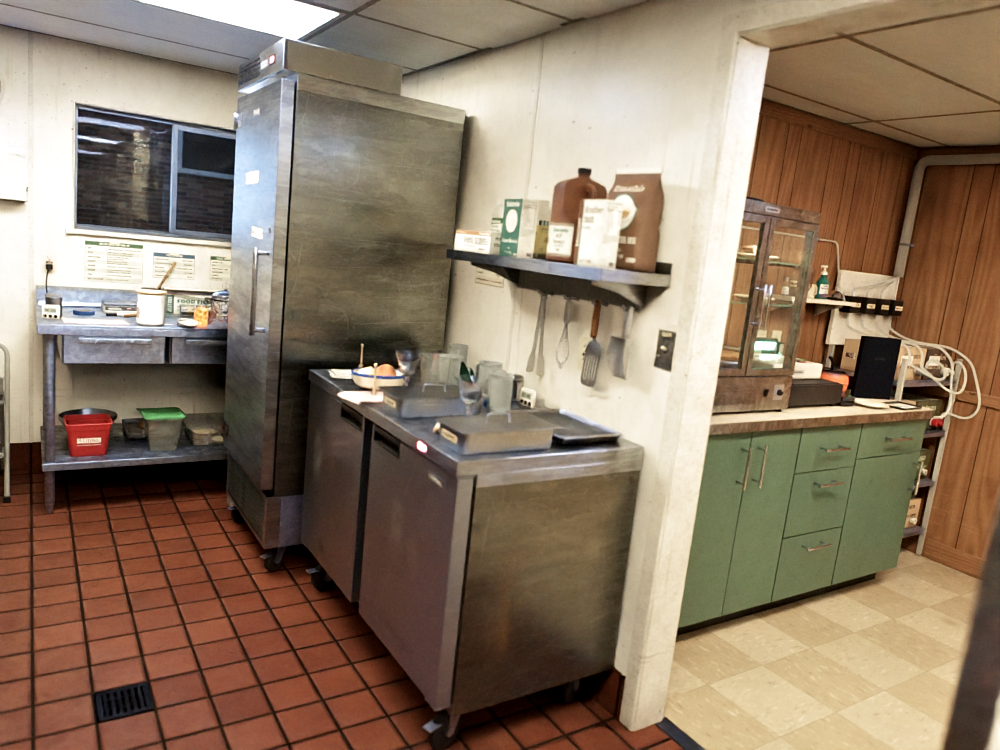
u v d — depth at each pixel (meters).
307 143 2.744
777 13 1.820
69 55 3.651
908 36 2.292
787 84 3.020
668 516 2.160
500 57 2.911
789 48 2.545
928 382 3.721
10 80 3.544
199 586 2.877
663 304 2.166
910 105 3.136
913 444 3.432
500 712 2.301
